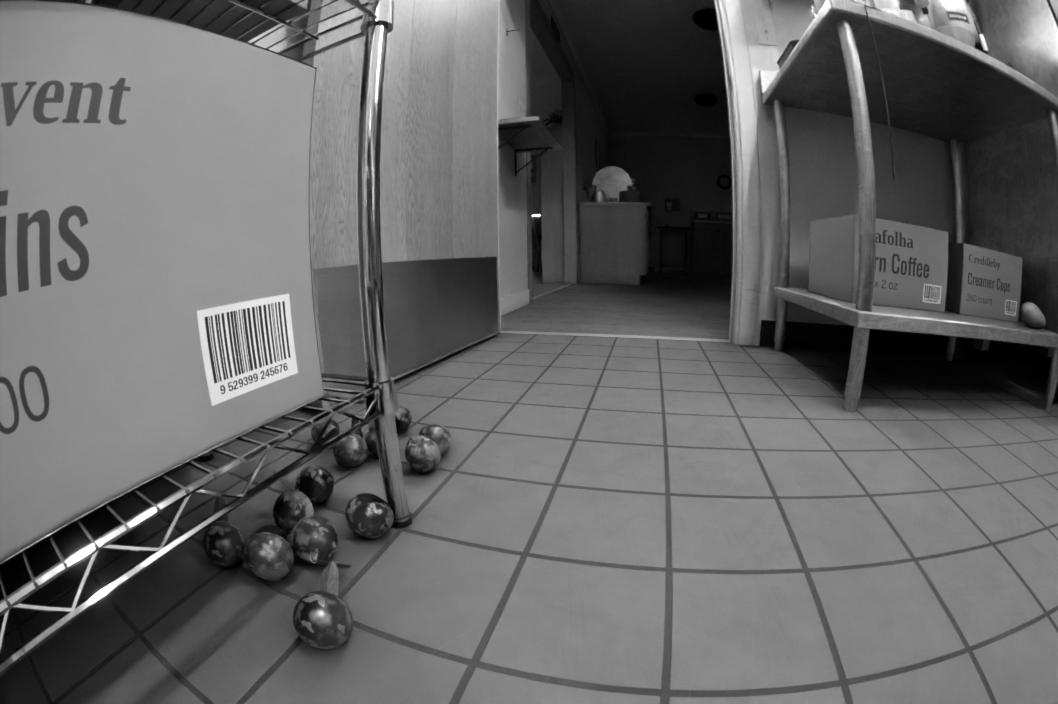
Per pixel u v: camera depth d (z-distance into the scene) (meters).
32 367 0.107
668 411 0.825
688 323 1.887
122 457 0.171
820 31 0.635
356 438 0.594
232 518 0.430
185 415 0.225
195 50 0.176
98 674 0.136
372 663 0.266
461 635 0.308
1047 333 0.534
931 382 0.906
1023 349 1.039
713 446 0.660
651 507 0.502
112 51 0.111
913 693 0.163
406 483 0.562
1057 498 0.276
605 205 4.211
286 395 0.326
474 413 0.832
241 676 0.216
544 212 4.419
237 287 0.268
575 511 0.501
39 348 0.112
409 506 0.506
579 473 0.595
